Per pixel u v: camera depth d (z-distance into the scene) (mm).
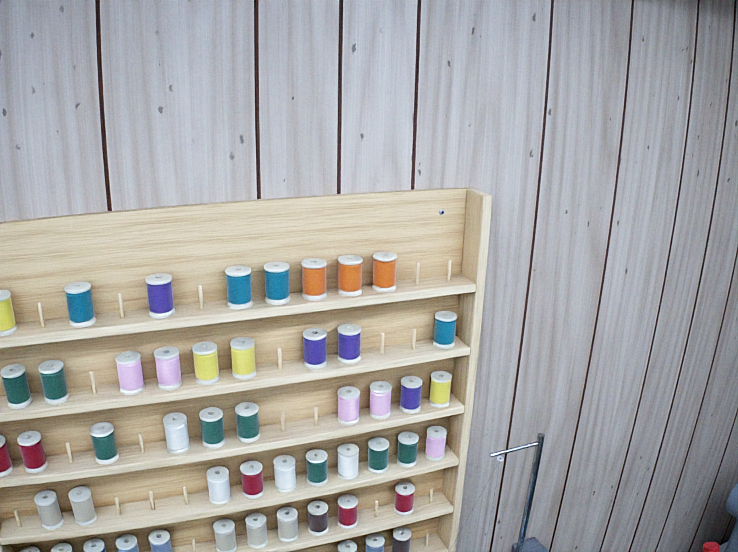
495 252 897
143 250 708
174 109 679
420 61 762
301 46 706
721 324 1159
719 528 1465
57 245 669
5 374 660
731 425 1301
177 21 648
